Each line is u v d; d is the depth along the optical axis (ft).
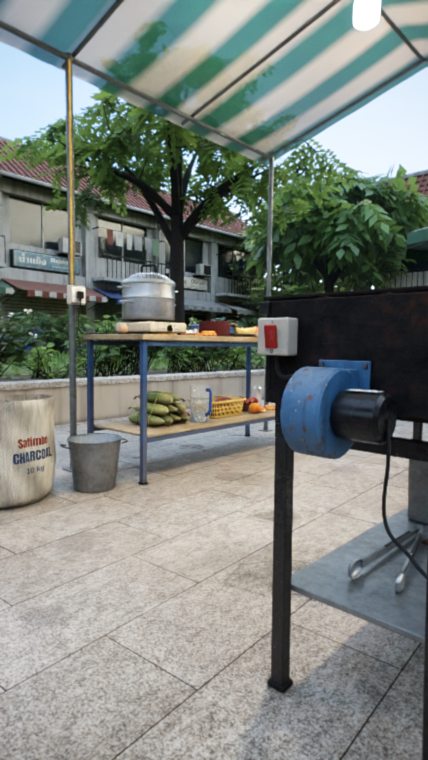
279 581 3.410
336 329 2.915
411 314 2.625
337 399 2.555
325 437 2.540
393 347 2.696
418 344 2.608
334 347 2.929
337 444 2.638
